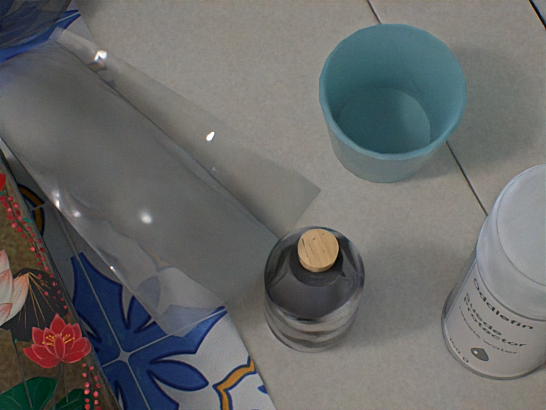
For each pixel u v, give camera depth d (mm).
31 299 624
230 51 727
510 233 545
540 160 712
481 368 672
